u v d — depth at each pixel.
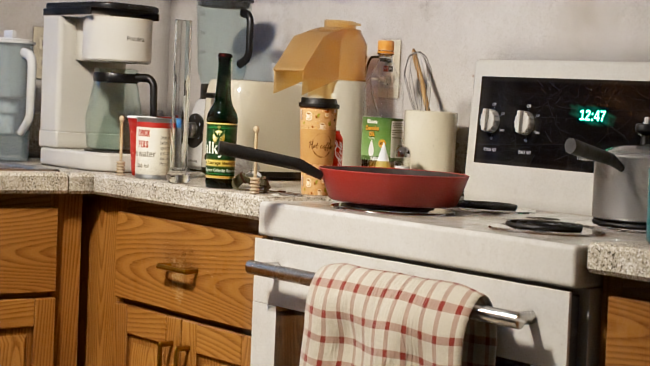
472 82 3.142
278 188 2.998
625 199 2.455
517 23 3.044
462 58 3.165
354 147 3.190
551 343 2.133
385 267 2.407
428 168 3.038
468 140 3.043
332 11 3.498
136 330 3.057
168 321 2.967
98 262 3.213
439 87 3.219
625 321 2.086
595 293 2.143
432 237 2.332
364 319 2.314
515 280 2.246
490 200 2.985
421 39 3.263
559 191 2.845
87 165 3.236
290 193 2.809
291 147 3.326
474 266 2.261
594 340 2.147
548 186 2.867
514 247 2.198
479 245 2.253
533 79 2.919
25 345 3.098
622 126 2.741
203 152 3.325
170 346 2.961
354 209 2.551
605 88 2.779
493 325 2.192
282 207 2.626
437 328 2.193
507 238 2.210
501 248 2.218
